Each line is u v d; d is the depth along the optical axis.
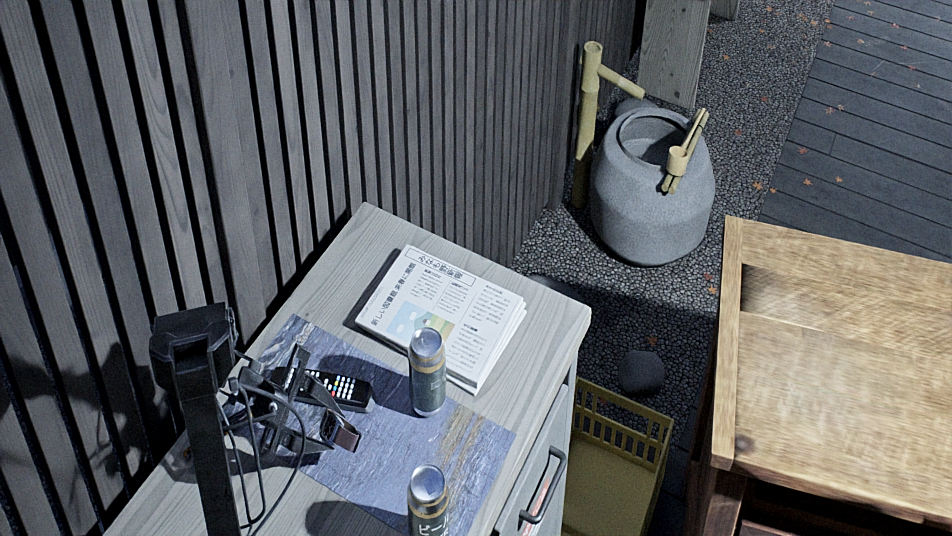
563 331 1.719
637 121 3.271
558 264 3.215
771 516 1.909
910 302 2.034
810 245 2.148
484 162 2.677
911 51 4.128
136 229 1.398
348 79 1.855
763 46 4.137
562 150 3.275
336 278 1.799
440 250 1.855
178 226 1.484
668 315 3.067
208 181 1.521
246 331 1.702
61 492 1.389
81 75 1.225
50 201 1.232
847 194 3.481
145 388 1.511
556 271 3.193
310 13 1.700
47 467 1.353
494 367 1.660
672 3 3.630
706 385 2.358
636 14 3.846
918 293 2.053
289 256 1.818
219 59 1.440
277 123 1.667
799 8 4.354
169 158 1.424
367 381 1.634
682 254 3.160
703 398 2.385
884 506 1.716
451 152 2.424
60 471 1.376
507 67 2.643
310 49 1.704
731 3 4.242
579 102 3.406
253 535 1.241
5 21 1.098
